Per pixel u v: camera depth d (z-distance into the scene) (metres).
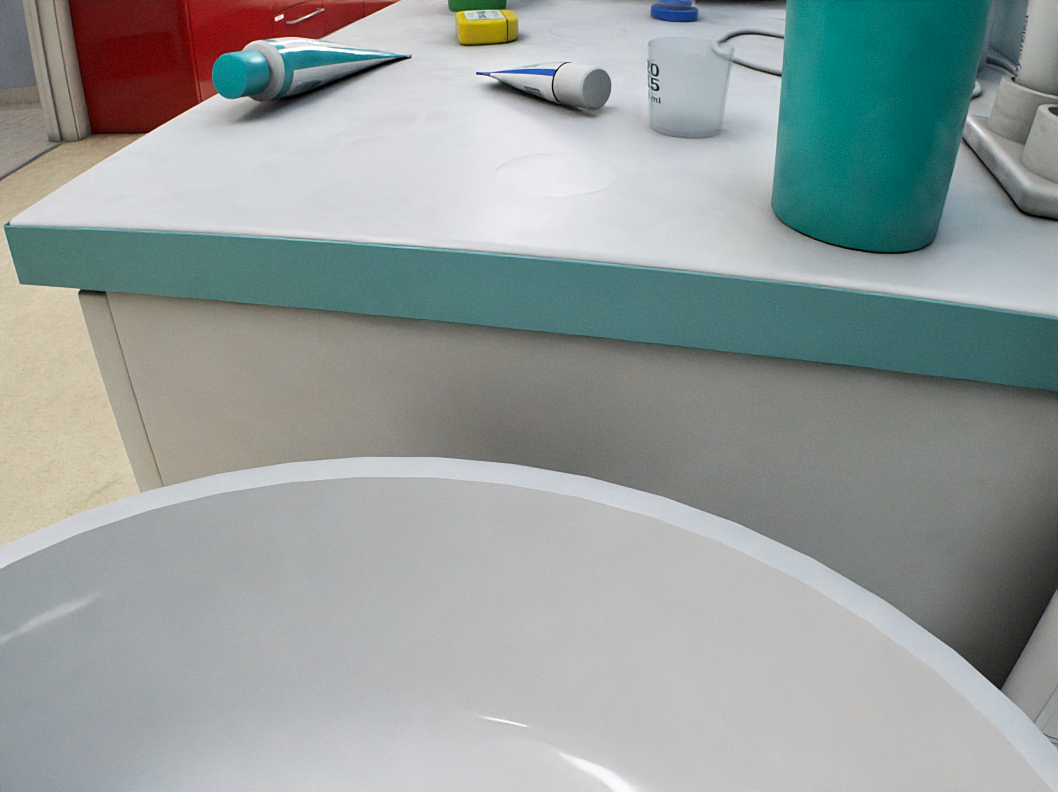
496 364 0.312
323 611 0.298
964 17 0.234
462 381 0.320
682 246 0.283
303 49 0.432
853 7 0.240
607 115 0.412
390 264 0.291
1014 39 0.606
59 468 1.293
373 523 0.285
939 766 0.210
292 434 0.353
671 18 0.642
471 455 0.339
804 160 0.280
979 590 0.329
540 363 0.308
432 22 0.632
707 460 0.318
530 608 0.294
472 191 0.324
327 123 0.404
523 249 0.282
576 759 0.301
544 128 0.392
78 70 2.742
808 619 0.240
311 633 0.301
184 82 2.714
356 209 0.309
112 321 0.341
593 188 0.327
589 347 0.301
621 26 0.619
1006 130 0.366
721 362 0.293
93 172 0.358
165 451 0.376
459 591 0.297
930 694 0.211
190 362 0.342
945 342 0.265
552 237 0.288
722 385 0.299
